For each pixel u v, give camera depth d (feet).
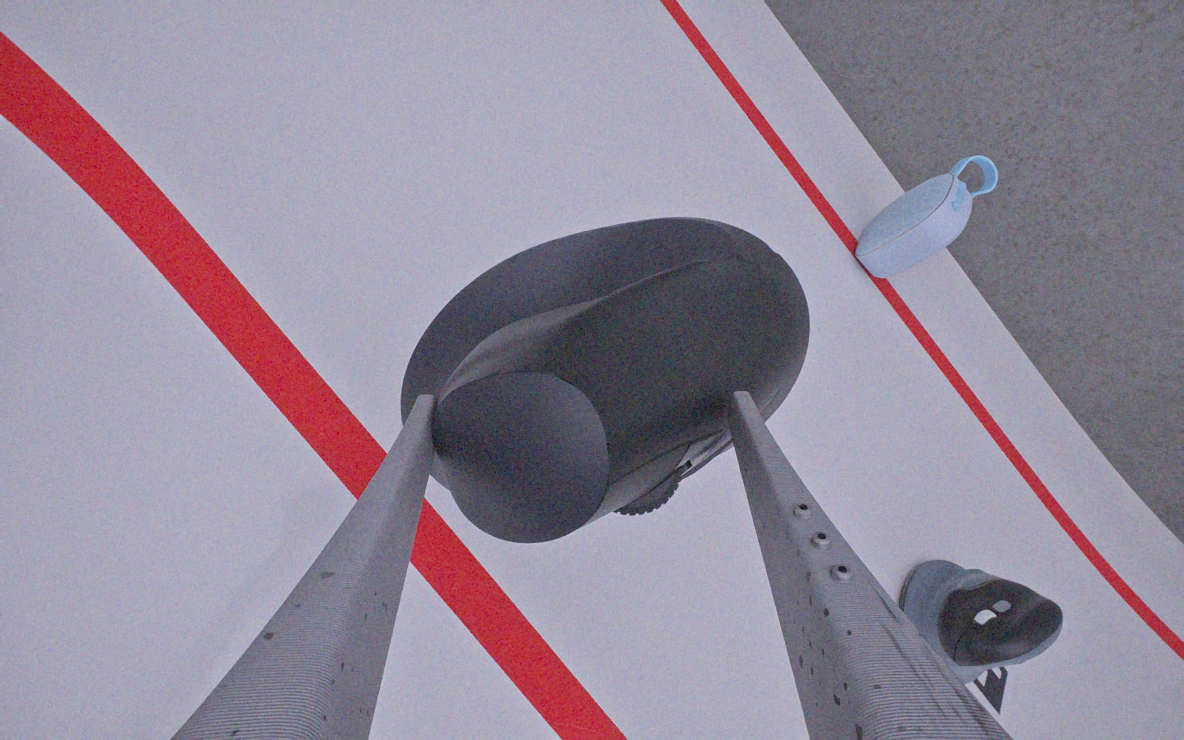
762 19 2.040
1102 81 2.158
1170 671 1.883
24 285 0.775
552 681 0.934
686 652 1.071
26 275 0.779
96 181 0.851
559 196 1.289
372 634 0.303
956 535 1.606
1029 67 2.231
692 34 1.780
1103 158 2.247
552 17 1.479
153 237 0.861
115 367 0.787
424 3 1.279
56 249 0.802
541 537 0.381
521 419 0.371
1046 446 2.040
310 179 1.012
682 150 1.567
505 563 0.958
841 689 0.264
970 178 2.497
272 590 0.790
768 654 1.161
